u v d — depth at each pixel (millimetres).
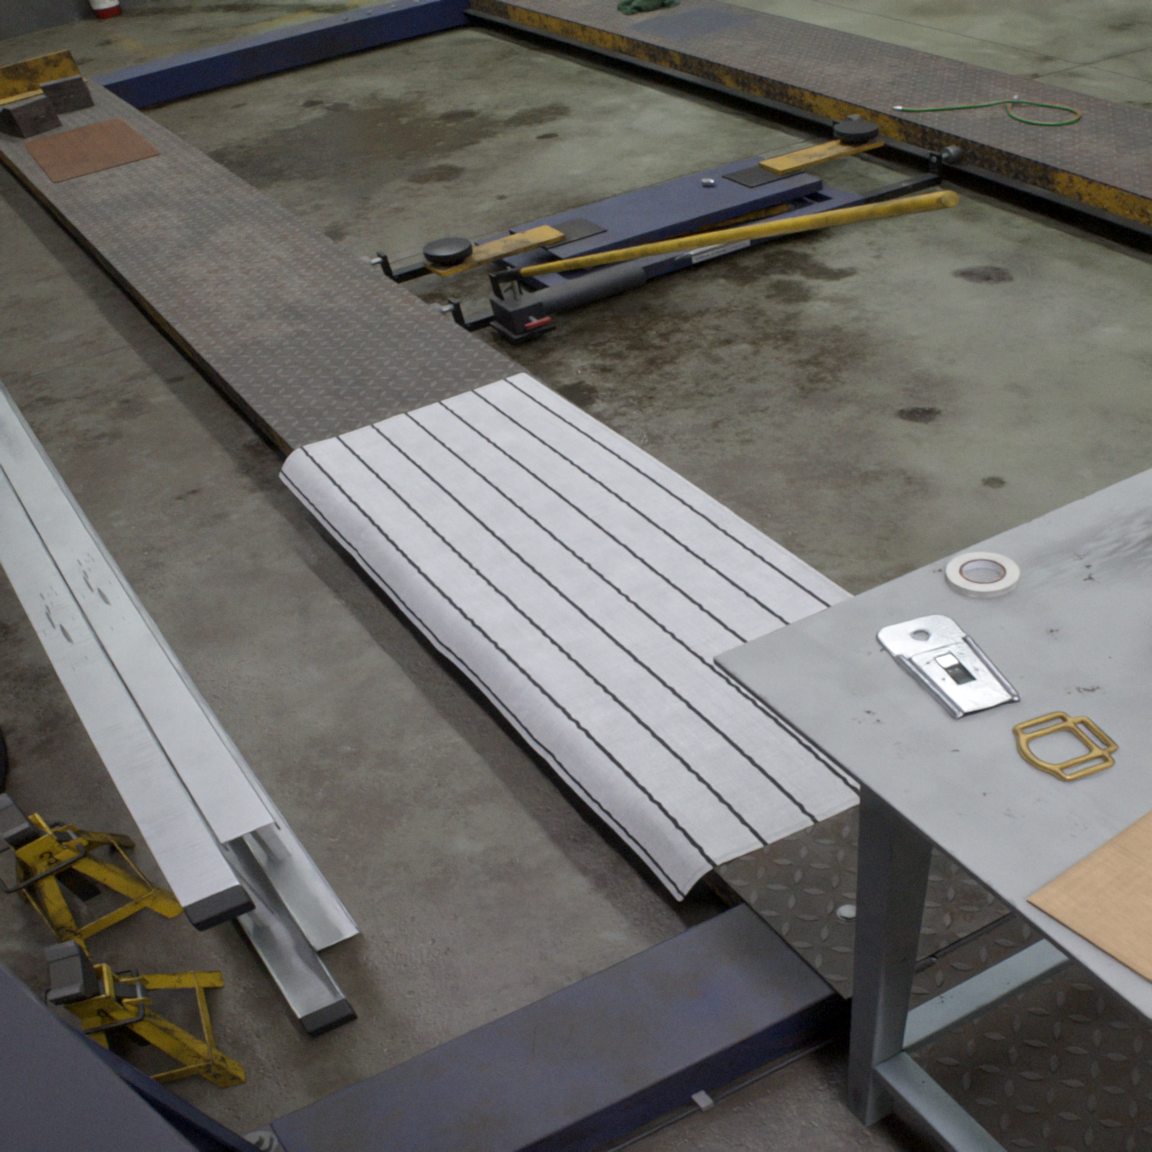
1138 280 2834
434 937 1692
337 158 4026
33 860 1637
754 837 1563
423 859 1798
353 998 1630
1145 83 3797
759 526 2294
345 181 3855
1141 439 2365
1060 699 786
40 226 3898
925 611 863
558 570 2009
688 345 2823
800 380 2658
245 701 2095
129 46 5567
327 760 1970
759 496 2363
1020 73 3966
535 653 1865
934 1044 1345
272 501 2538
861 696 809
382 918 1725
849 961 1413
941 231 3127
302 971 1668
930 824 725
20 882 1765
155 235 3296
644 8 4398
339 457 2337
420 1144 1304
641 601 1930
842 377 2649
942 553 2179
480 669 1898
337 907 1714
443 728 1995
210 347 2749
